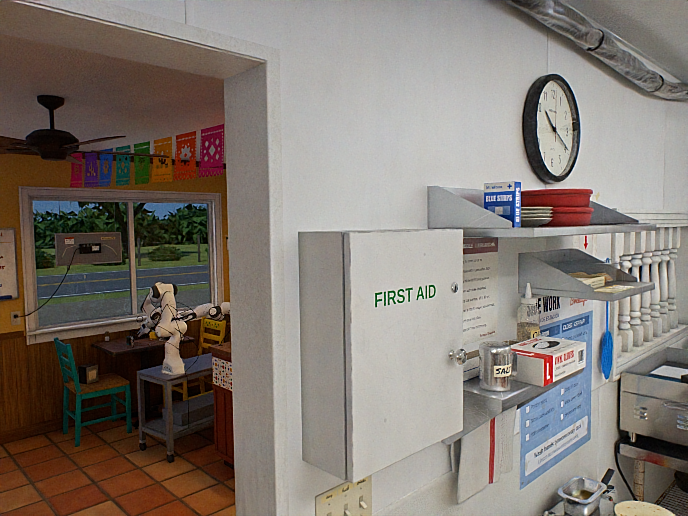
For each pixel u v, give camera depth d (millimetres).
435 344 1074
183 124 3583
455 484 1387
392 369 984
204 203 5760
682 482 2445
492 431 1419
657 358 2467
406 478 1246
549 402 1749
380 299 953
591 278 1503
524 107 1566
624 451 2156
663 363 2530
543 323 1697
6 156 4428
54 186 4688
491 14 1425
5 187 4432
